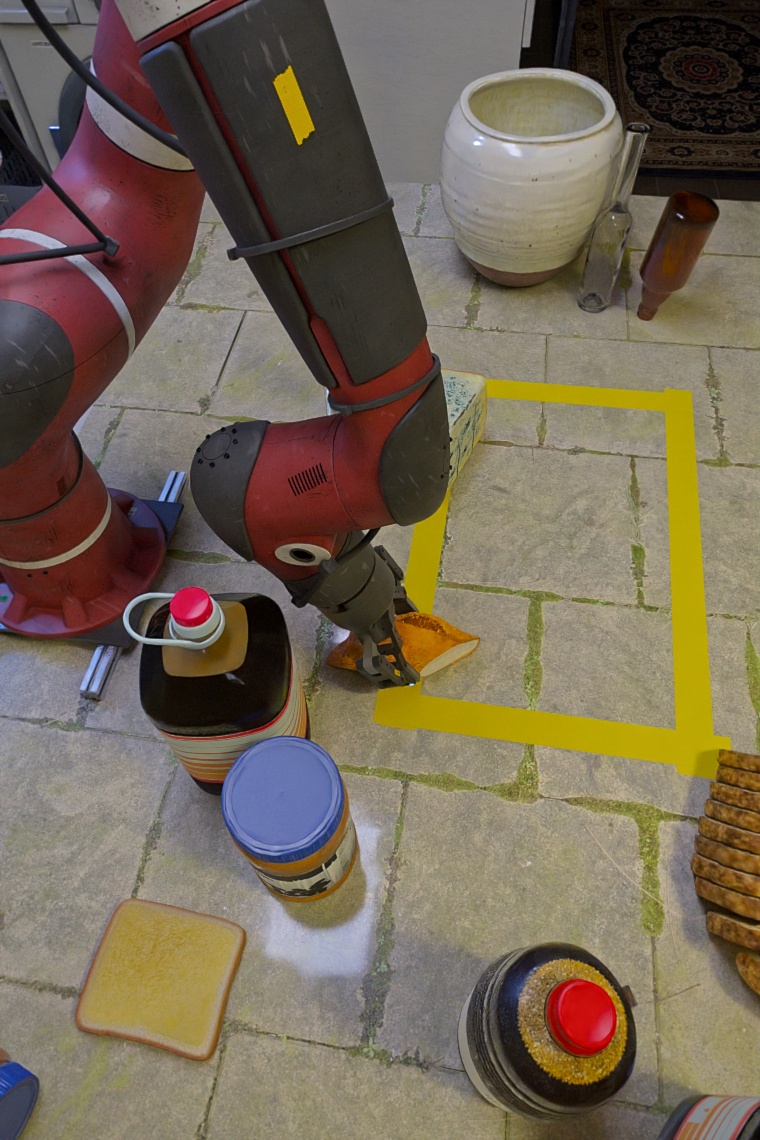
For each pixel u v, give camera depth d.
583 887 0.676
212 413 1.038
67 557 0.766
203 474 0.537
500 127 1.136
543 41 3.325
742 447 0.972
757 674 0.789
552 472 0.958
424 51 1.769
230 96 0.338
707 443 0.978
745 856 0.611
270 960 0.650
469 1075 0.564
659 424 1.000
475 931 0.658
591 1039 0.359
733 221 1.262
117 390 1.071
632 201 1.306
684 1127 0.528
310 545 0.549
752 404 1.015
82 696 0.799
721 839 0.645
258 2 0.321
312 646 0.825
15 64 1.863
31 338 0.546
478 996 0.473
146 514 0.892
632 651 0.809
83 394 0.603
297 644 0.827
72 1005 0.635
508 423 1.009
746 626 0.822
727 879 0.616
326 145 0.360
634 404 1.022
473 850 0.697
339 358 0.425
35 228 0.572
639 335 1.104
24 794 0.741
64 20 1.741
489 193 0.995
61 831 0.719
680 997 0.625
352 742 0.760
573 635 0.822
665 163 2.696
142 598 0.565
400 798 0.727
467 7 1.686
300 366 1.088
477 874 0.685
